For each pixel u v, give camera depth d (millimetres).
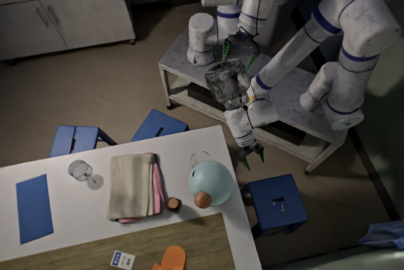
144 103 2375
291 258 1835
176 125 1771
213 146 1400
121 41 2687
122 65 2558
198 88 2050
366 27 826
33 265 1168
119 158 1331
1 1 1976
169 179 1328
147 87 2447
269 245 1871
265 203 1550
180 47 1874
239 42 960
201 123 2284
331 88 1337
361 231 1904
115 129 2269
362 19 839
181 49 1866
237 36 965
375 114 1903
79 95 2418
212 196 1113
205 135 1428
